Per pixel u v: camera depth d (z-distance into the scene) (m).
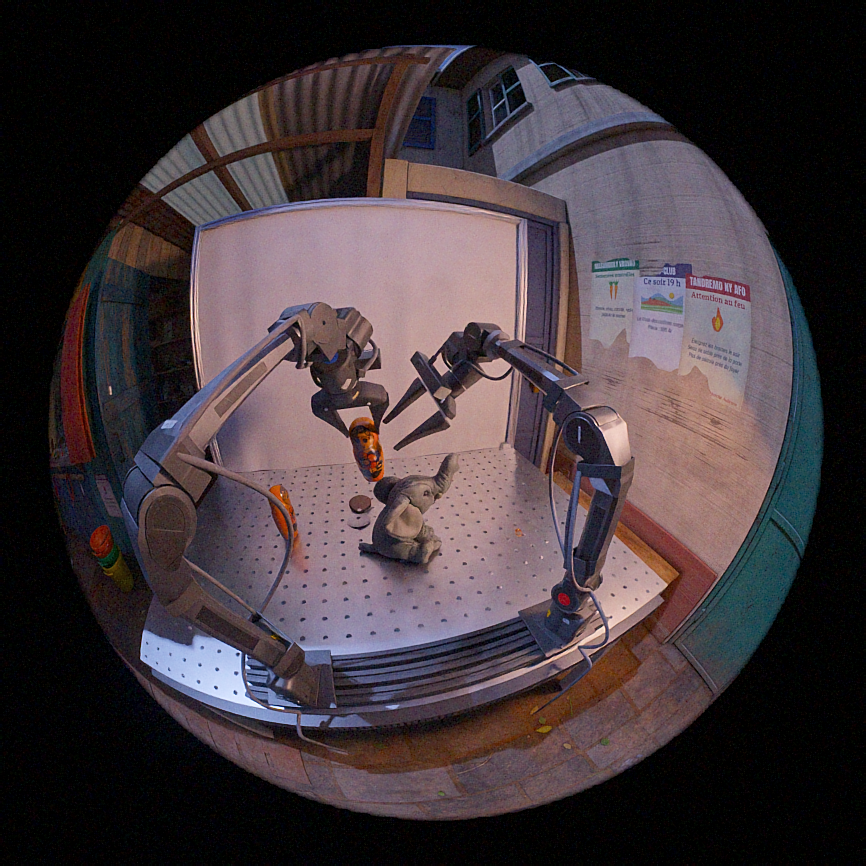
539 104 0.967
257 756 0.290
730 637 0.437
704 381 0.796
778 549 0.347
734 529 0.630
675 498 0.975
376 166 0.857
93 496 0.832
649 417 1.122
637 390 1.179
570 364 1.659
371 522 0.826
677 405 0.954
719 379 0.717
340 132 0.720
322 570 0.632
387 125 0.802
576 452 0.350
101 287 0.417
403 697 0.329
